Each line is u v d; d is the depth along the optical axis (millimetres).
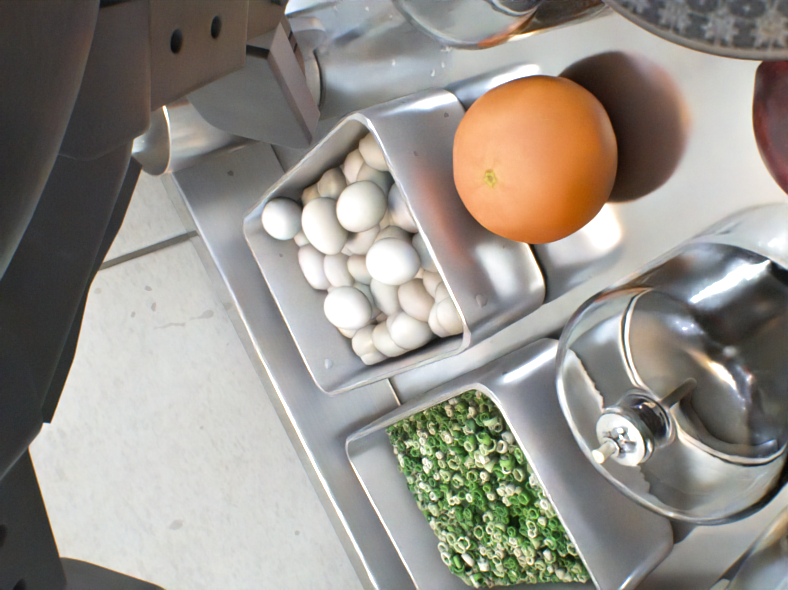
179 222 486
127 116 71
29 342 80
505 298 347
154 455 441
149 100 75
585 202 292
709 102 278
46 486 410
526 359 355
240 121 152
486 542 412
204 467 452
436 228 337
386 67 397
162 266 473
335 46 421
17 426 66
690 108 284
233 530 450
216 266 463
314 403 468
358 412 481
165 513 435
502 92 298
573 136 283
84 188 83
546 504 364
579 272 350
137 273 464
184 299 474
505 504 392
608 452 261
